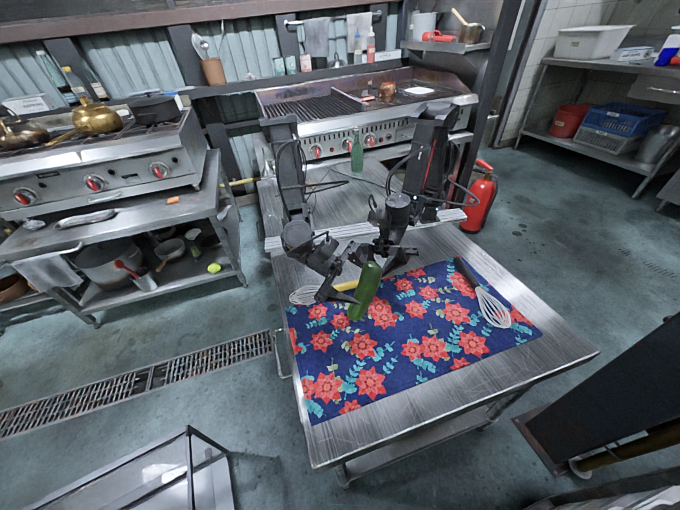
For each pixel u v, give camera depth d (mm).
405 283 759
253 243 2114
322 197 1178
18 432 1206
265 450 1072
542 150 2928
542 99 2803
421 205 730
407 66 2127
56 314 1725
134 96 1714
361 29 1901
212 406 1216
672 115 2252
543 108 2880
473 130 1643
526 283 1585
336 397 546
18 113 1587
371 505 925
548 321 636
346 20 1859
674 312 1365
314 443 493
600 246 1760
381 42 2043
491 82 1473
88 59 1708
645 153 2075
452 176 1794
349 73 1946
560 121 2544
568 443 874
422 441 919
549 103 2862
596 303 1443
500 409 872
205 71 1731
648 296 1448
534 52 2453
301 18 1882
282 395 1225
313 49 1898
